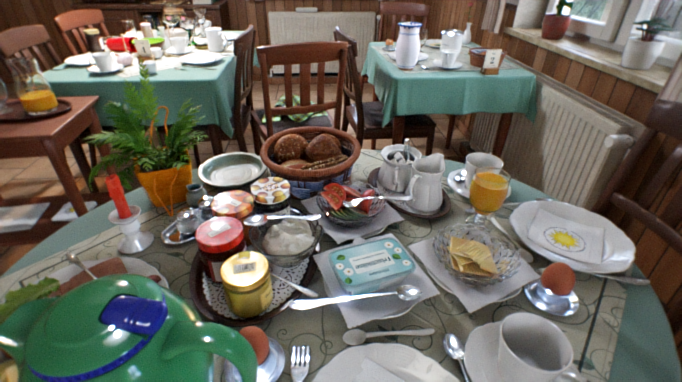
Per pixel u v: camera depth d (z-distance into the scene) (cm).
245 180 83.1
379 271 56.1
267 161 78.0
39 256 65.6
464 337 52.3
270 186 68.8
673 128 94.6
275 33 371.9
